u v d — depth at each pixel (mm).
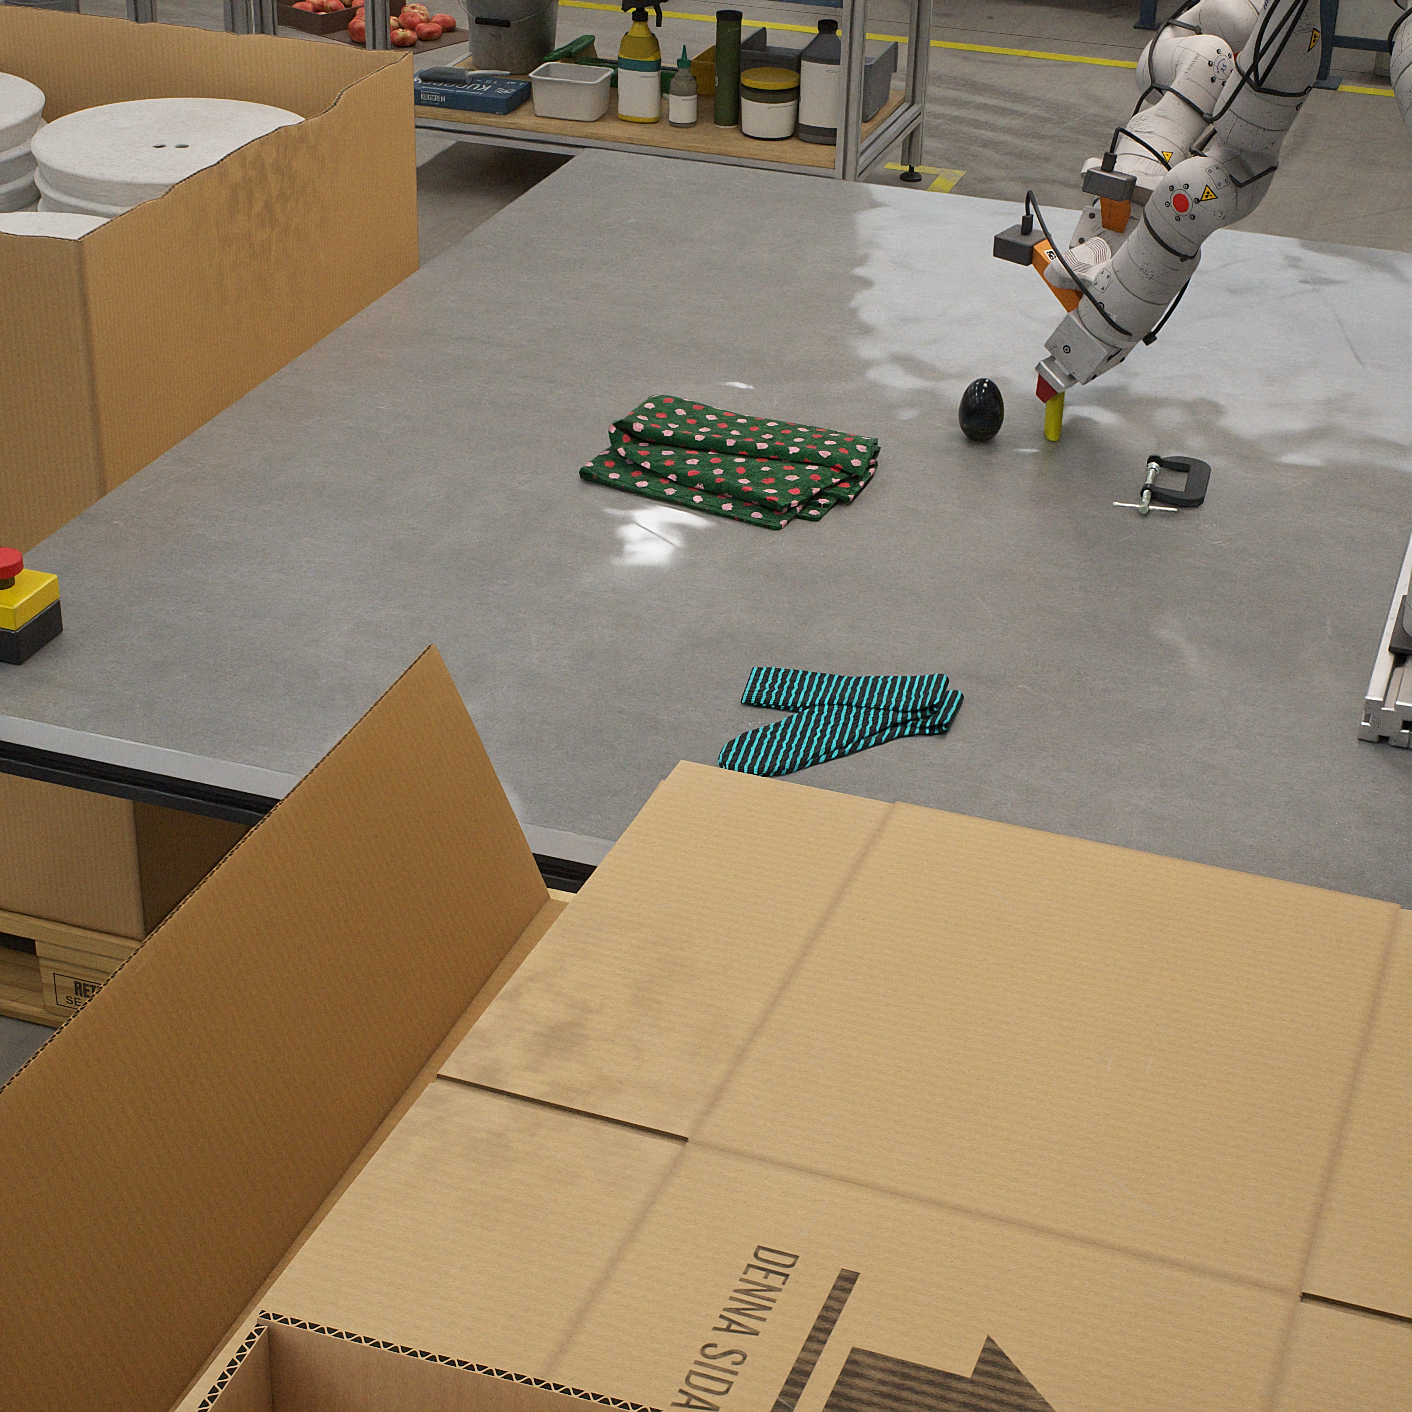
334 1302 1230
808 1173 1322
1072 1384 1193
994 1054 1414
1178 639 2269
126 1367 1333
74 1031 1348
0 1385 1255
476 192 5835
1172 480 2572
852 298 3009
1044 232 2537
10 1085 1301
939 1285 1250
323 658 2200
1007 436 2660
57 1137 1323
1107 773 2062
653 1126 1352
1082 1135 1355
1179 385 2795
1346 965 1498
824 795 1652
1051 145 6261
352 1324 1217
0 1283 1269
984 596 2334
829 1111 1367
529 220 3227
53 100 3394
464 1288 1240
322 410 2676
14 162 3189
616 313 2946
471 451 2593
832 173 5449
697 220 3243
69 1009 3014
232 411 2668
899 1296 1243
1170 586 2361
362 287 3186
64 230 2930
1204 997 1465
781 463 2524
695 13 7297
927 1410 1176
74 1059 1344
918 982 1473
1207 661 2234
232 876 1488
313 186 3013
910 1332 1221
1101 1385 1193
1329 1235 1289
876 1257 1267
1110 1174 1327
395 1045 1597
